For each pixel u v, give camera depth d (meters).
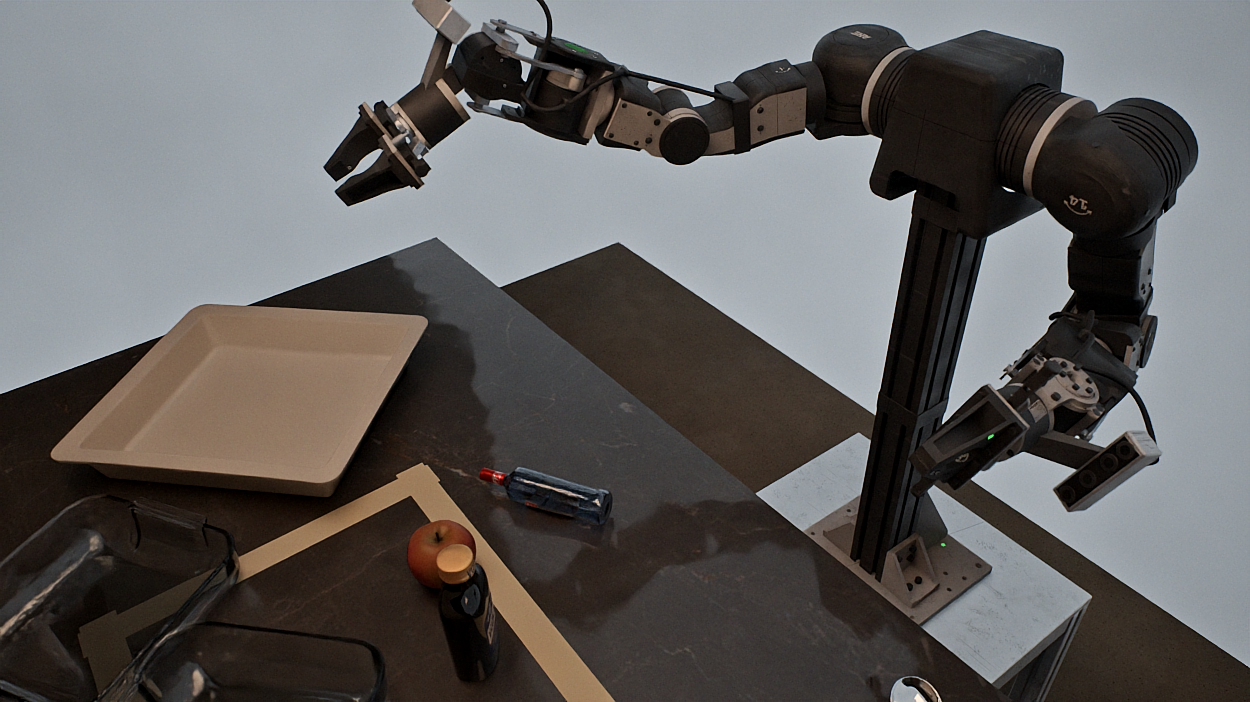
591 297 2.793
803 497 1.415
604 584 0.878
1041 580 1.264
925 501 1.211
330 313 1.195
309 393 1.134
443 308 1.301
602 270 2.925
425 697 0.784
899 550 1.221
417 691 0.790
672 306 2.732
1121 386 0.787
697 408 2.330
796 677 0.785
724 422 2.280
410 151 0.825
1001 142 0.807
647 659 0.806
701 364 2.485
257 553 0.929
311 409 1.107
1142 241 0.796
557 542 0.925
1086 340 0.813
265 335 1.207
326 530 0.952
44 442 1.091
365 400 1.117
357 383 1.147
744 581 0.874
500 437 1.063
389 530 0.948
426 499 0.983
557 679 0.793
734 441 2.220
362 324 1.176
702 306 2.725
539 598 0.867
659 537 0.925
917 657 0.797
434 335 1.245
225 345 1.223
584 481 0.996
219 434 1.075
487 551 0.918
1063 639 1.266
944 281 0.948
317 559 0.919
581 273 2.915
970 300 1.000
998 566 1.288
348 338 1.188
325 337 1.193
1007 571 1.280
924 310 0.989
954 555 1.295
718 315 2.681
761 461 2.157
